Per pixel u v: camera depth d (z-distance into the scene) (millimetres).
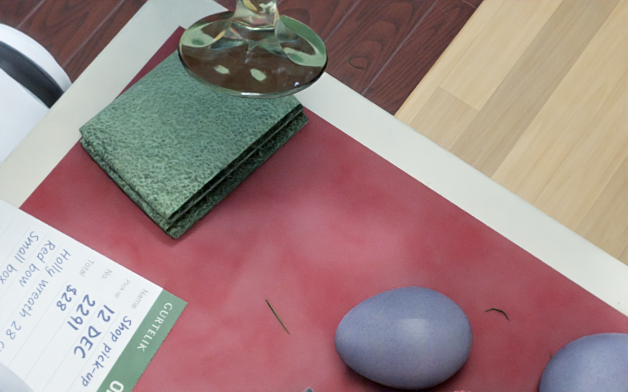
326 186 890
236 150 874
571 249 879
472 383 842
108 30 1777
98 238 869
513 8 1276
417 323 792
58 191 881
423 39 1791
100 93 910
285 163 895
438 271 870
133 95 888
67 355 838
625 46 1265
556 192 1204
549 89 1244
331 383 838
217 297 857
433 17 1805
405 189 891
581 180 1209
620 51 1263
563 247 880
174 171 865
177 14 936
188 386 834
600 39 1267
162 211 859
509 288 867
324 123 908
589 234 1189
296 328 851
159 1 939
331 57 1775
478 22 1269
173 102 883
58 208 876
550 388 796
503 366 847
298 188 888
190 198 871
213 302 855
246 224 877
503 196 892
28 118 1063
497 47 1259
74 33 1774
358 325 804
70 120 901
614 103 1241
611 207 1200
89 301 852
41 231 869
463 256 874
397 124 910
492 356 849
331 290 862
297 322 852
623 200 1203
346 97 916
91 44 1768
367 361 801
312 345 847
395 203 887
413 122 1225
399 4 1810
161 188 861
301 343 847
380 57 1778
